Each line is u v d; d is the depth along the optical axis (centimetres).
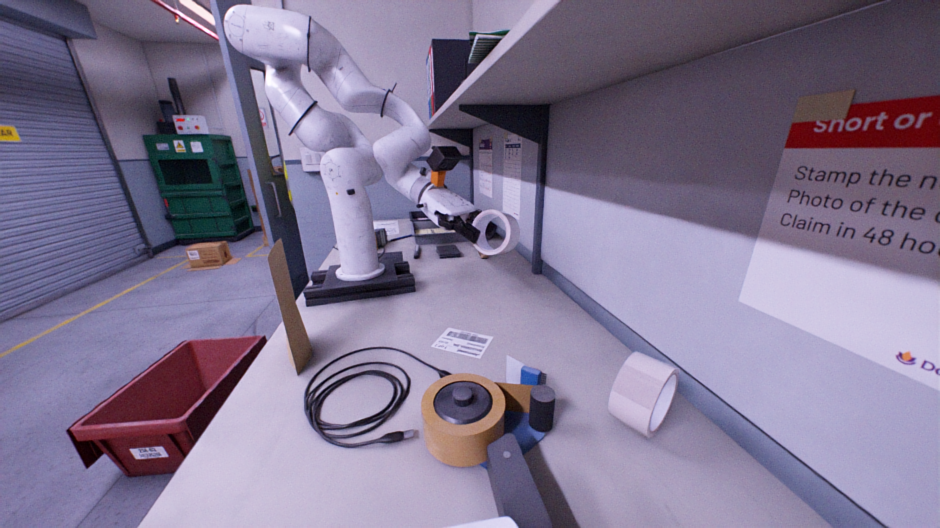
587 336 63.4
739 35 31.9
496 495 31.8
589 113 63.1
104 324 252.0
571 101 69.3
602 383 50.7
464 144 167.8
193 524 32.6
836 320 28.7
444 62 122.1
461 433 36.0
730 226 37.4
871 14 25.0
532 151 92.2
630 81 51.4
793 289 31.7
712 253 39.9
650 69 45.3
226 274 351.5
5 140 271.9
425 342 62.6
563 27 28.7
